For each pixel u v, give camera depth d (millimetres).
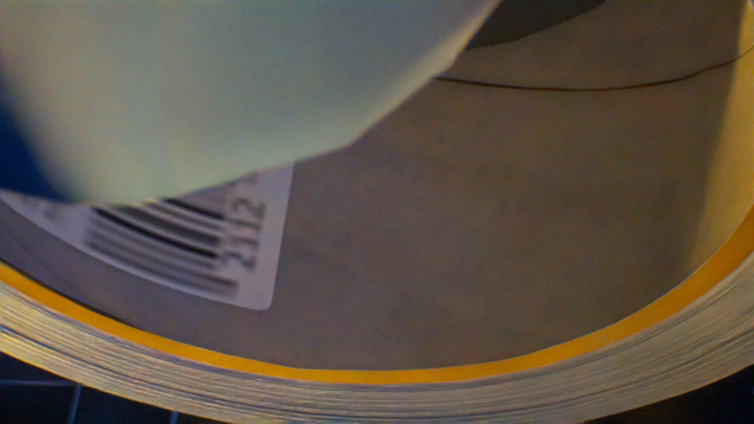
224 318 172
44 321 168
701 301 153
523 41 190
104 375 176
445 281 174
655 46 172
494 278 171
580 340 160
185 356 171
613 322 157
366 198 183
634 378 165
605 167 170
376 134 189
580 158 174
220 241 177
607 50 180
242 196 181
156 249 173
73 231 168
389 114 191
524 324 166
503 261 172
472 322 169
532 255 171
